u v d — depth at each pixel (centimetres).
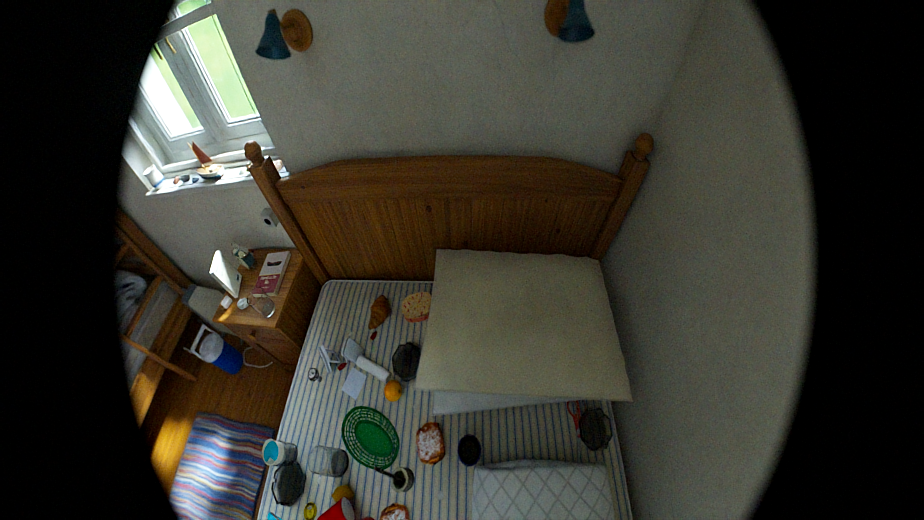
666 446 63.5
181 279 129.4
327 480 72.1
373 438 79.6
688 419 56.4
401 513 64.9
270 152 88.8
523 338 67.6
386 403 86.3
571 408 84.5
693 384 56.0
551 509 59.2
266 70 60.9
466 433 81.2
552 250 104.8
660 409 68.0
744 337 42.3
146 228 104.0
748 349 41.1
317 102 68.8
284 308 96.2
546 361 65.8
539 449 77.7
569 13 44.5
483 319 71.3
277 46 45.4
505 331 68.8
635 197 84.5
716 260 50.7
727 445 43.4
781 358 33.6
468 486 72.5
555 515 58.5
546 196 84.5
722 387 46.9
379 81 65.9
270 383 135.1
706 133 52.0
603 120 72.0
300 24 52.9
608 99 67.4
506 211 90.6
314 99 68.1
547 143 78.5
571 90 66.7
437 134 77.3
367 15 54.5
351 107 70.6
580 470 64.1
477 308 73.6
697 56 51.8
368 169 77.8
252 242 112.6
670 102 63.9
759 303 39.1
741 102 41.3
